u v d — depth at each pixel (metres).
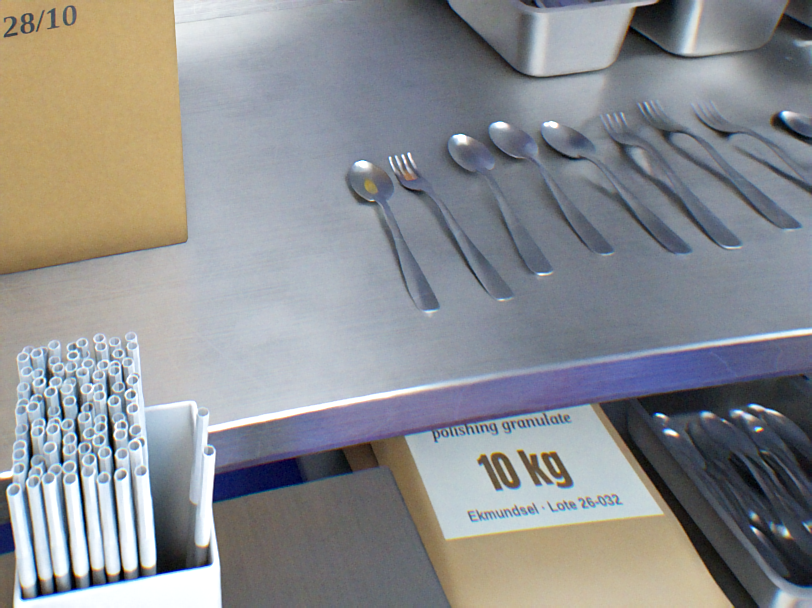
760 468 1.384
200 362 0.724
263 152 0.966
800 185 0.896
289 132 0.997
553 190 0.880
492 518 1.136
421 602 0.568
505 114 1.013
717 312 0.759
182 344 0.741
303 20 1.233
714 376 0.747
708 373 0.744
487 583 1.076
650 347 0.728
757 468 1.379
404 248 0.817
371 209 0.878
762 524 1.321
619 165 0.927
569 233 0.841
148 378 0.713
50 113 0.756
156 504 0.535
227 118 1.027
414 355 0.723
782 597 1.213
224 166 0.947
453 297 0.775
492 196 0.890
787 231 0.840
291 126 1.007
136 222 0.823
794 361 0.754
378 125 1.003
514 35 1.067
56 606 0.424
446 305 0.768
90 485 0.405
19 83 0.738
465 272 0.801
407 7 1.254
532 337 0.737
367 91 1.066
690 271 0.798
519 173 0.920
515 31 1.063
